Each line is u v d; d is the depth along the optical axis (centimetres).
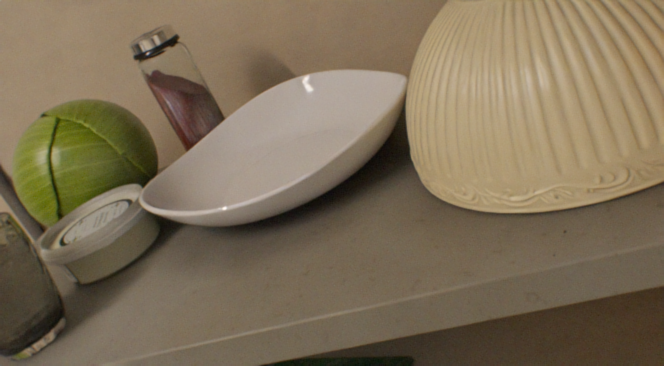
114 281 57.6
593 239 35.2
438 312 37.6
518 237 38.2
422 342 85.7
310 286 43.1
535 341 77.5
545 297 35.7
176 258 56.4
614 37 36.1
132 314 50.4
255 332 41.2
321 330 40.0
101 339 48.9
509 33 38.5
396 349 86.6
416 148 46.3
